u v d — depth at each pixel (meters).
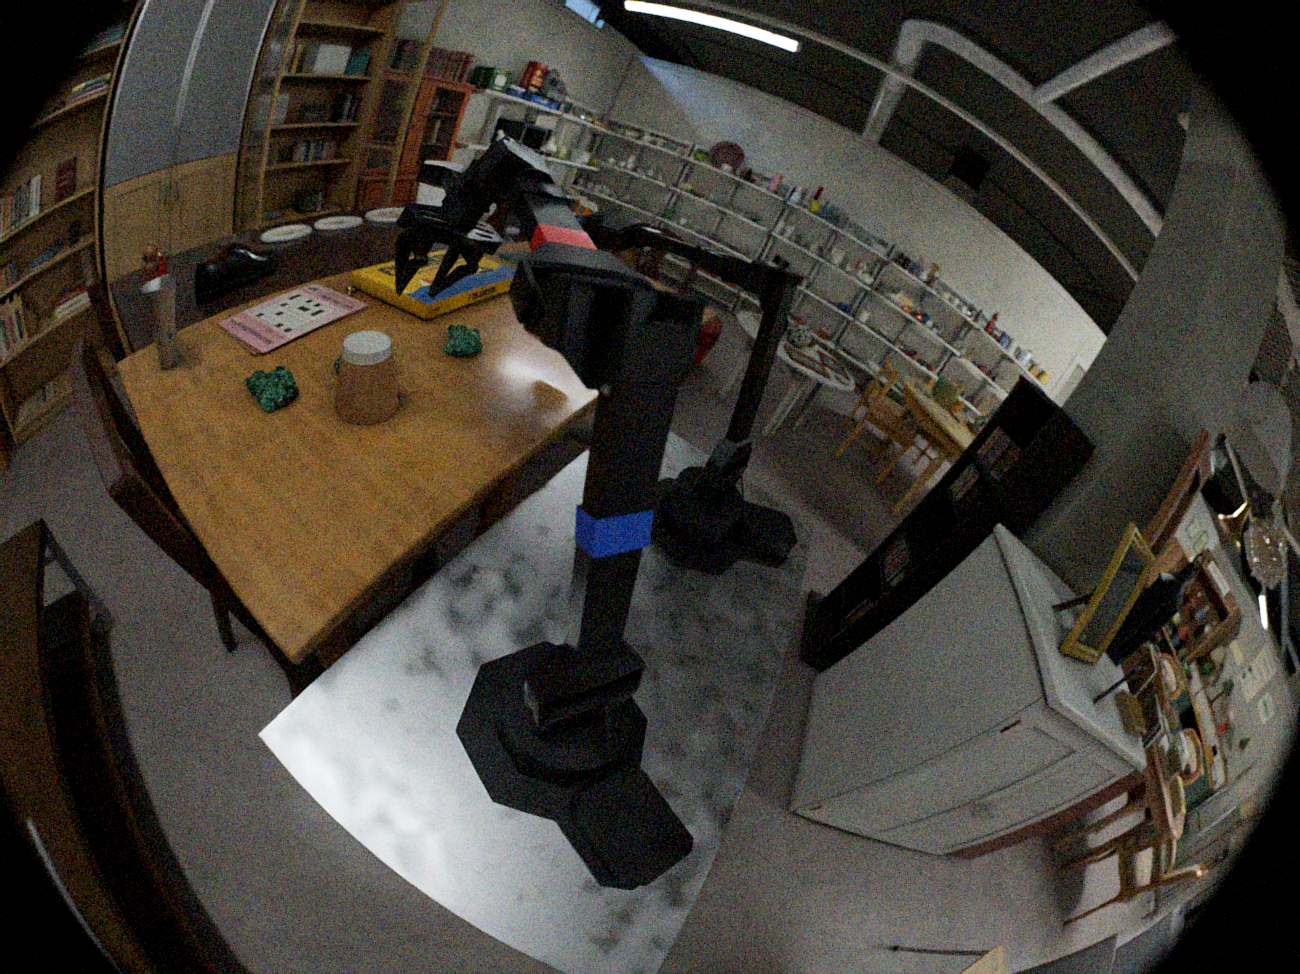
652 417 0.242
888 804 0.833
